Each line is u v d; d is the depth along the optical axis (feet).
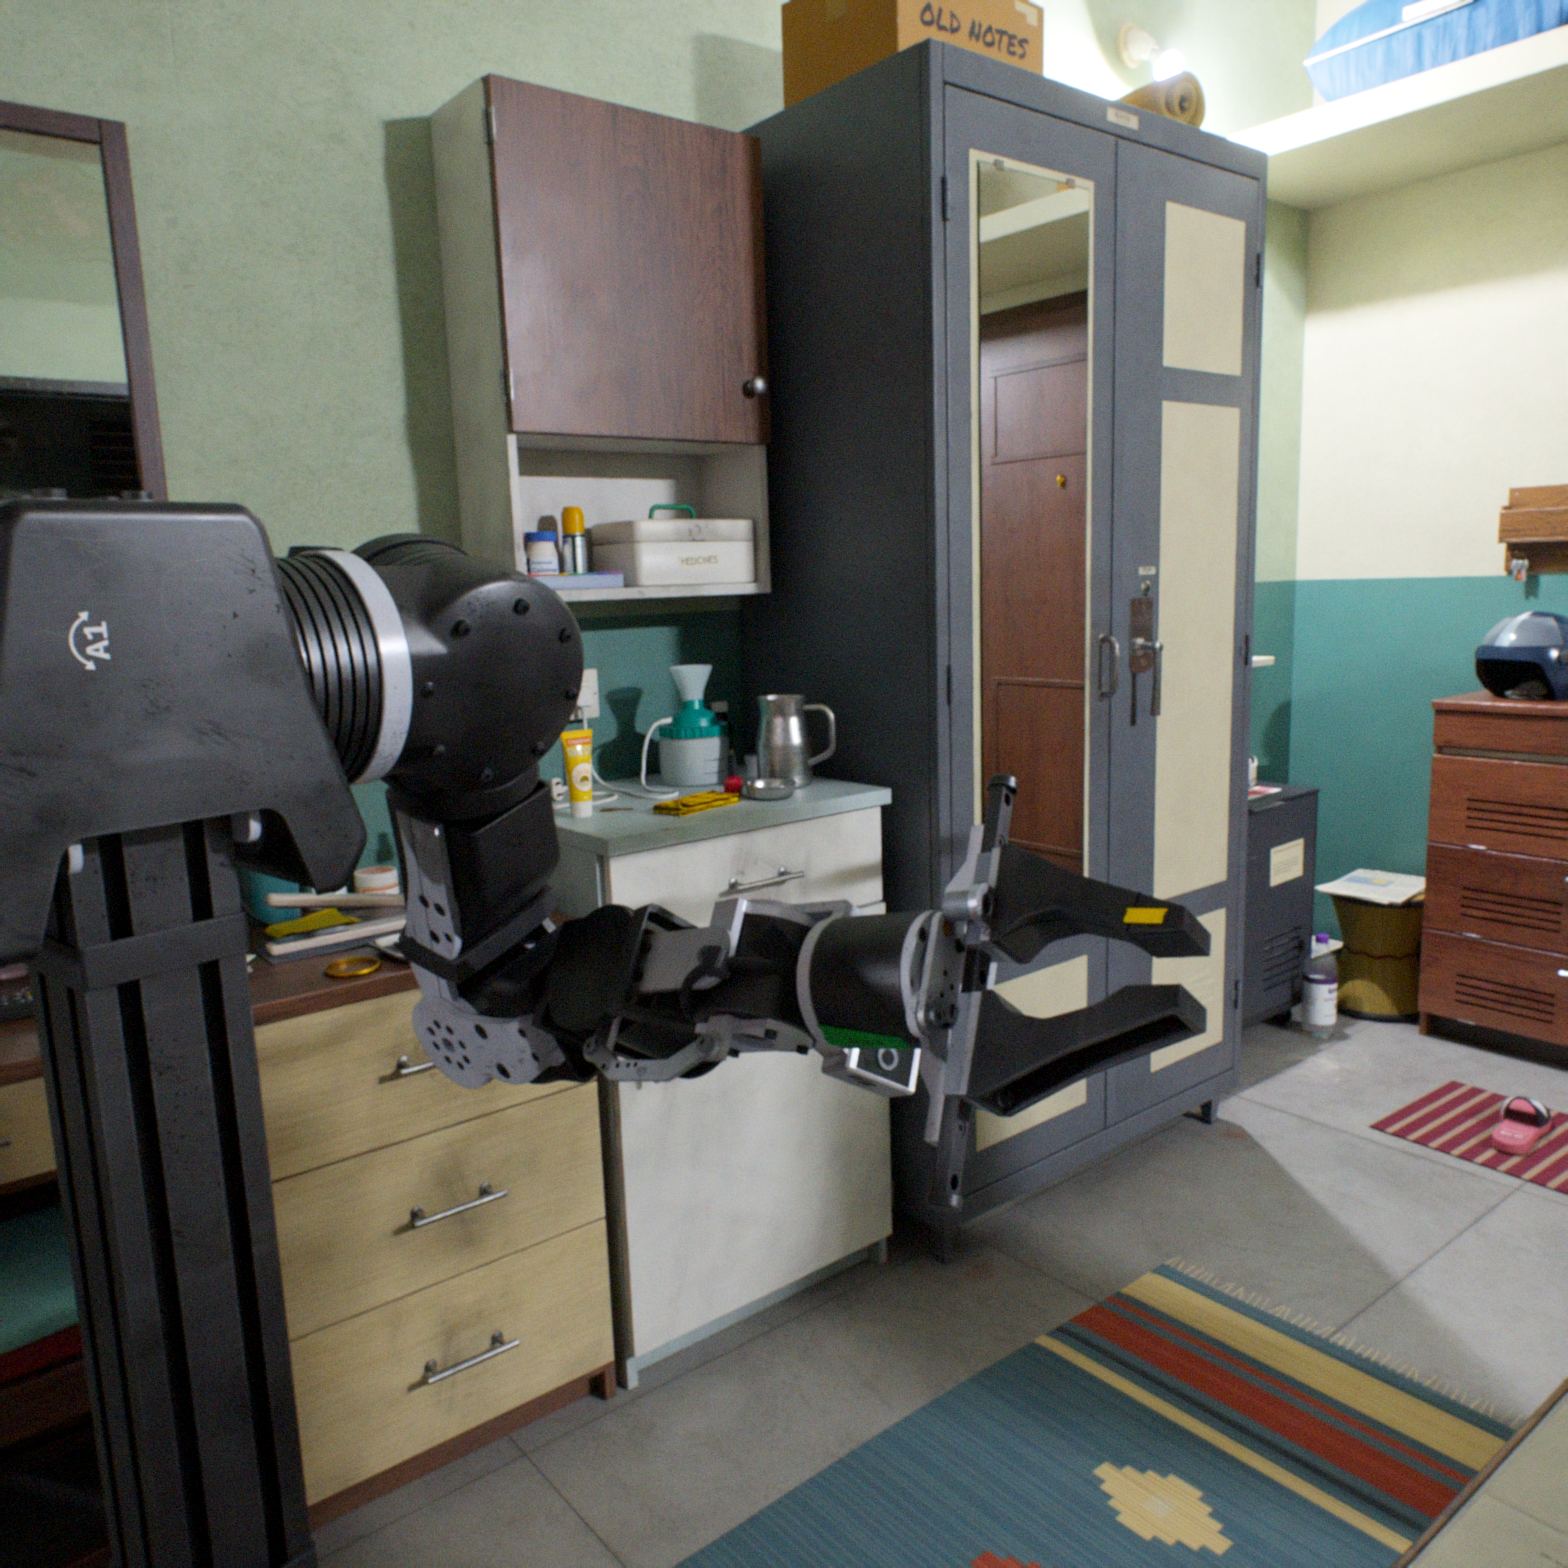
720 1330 6.639
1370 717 11.465
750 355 6.820
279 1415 1.719
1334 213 11.114
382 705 1.674
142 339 5.419
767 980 1.741
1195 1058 8.434
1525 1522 1.986
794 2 6.854
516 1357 5.670
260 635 1.518
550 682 1.897
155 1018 1.545
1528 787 9.431
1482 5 8.612
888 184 6.276
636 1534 5.237
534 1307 5.700
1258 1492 5.334
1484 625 10.592
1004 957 1.629
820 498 6.993
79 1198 1.613
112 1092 1.514
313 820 1.591
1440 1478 5.378
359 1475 5.250
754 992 1.733
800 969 1.682
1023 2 6.941
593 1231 5.858
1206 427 7.685
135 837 1.508
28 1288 4.496
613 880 5.708
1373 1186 7.919
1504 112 8.936
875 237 6.395
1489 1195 7.758
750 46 7.372
